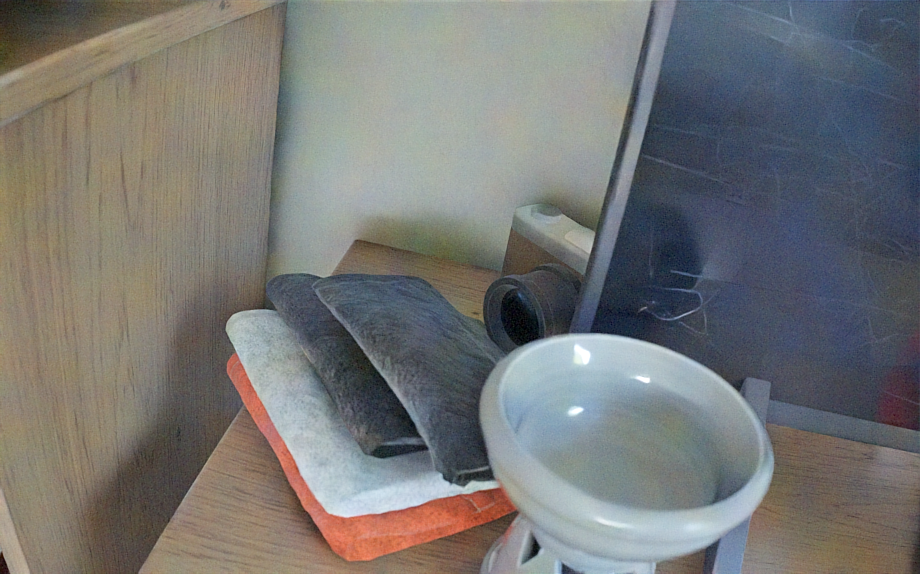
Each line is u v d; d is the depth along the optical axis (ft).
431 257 2.113
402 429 1.249
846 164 1.104
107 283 1.272
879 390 1.281
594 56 1.881
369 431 1.235
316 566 1.163
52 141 1.000
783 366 1.293
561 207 2.092
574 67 1.904
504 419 0.957
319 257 2.292
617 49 1.861
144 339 1.471
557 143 2.009
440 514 1.237
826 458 1.604
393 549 1.212
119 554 1.497
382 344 1.357
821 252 1.181
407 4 1.893
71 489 1.253
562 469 1.098
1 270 0.943
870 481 1.548
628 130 1.154
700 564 1.286
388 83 2.005
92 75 0.983
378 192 2.161
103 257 1.238
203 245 1.675
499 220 2.141
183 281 1.608
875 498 1.498
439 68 1.963
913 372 1.251
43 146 0.980
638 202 1.201
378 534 1.185
